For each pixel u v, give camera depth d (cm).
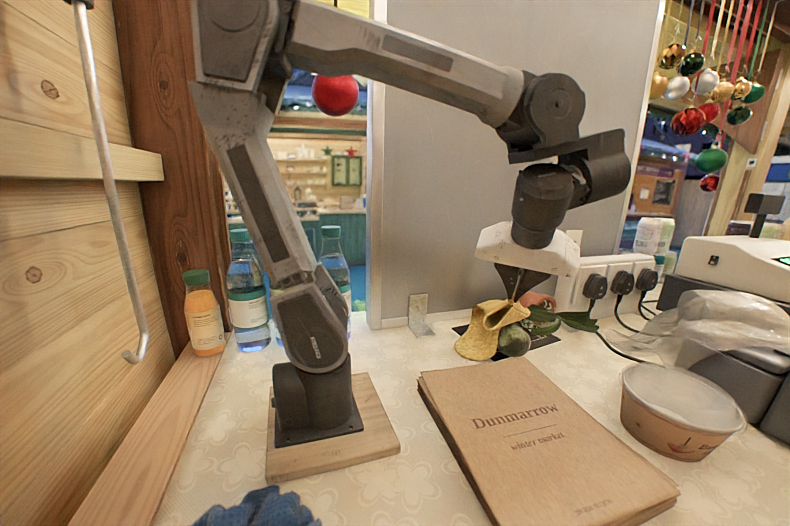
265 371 43.4
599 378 42.1
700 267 58.6
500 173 56.4
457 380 39.0
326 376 28.6
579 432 29.3
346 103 44.0
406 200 52.5
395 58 21.7
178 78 41.1
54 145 22.7
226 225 51.4
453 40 46.4
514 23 48.4
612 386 40.1
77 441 27.5
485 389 37.1
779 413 28.5
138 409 39.3
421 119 49.0
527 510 21.5
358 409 34.6
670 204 686.2
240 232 43.5
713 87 68.0
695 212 647.0
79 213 30.7
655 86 62.7
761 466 26.2
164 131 42.6
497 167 55.9
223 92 19.9
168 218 46.4
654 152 507.0
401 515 23.5
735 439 29.7
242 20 18.2
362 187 641.9
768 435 29.9
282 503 21.5
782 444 28.6
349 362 30.8
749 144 94.9
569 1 50.1
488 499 22.6
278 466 26.3
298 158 593.7
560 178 26.8
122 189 39.3
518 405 33.9
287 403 29.1
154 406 34.6
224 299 53.2
